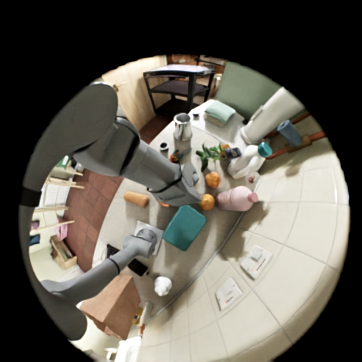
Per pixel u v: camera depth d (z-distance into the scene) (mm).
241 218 460
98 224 1343
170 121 1162
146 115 966
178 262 491
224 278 323
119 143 80
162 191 176
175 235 396
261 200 370
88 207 1299
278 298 107
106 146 69
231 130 442
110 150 75
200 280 451
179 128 327
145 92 506
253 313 133
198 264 495
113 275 156
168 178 162
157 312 542
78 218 1313
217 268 402
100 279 117
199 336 182
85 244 1381
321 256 52
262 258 218
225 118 352
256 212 370
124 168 116
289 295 86
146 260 486
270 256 196
